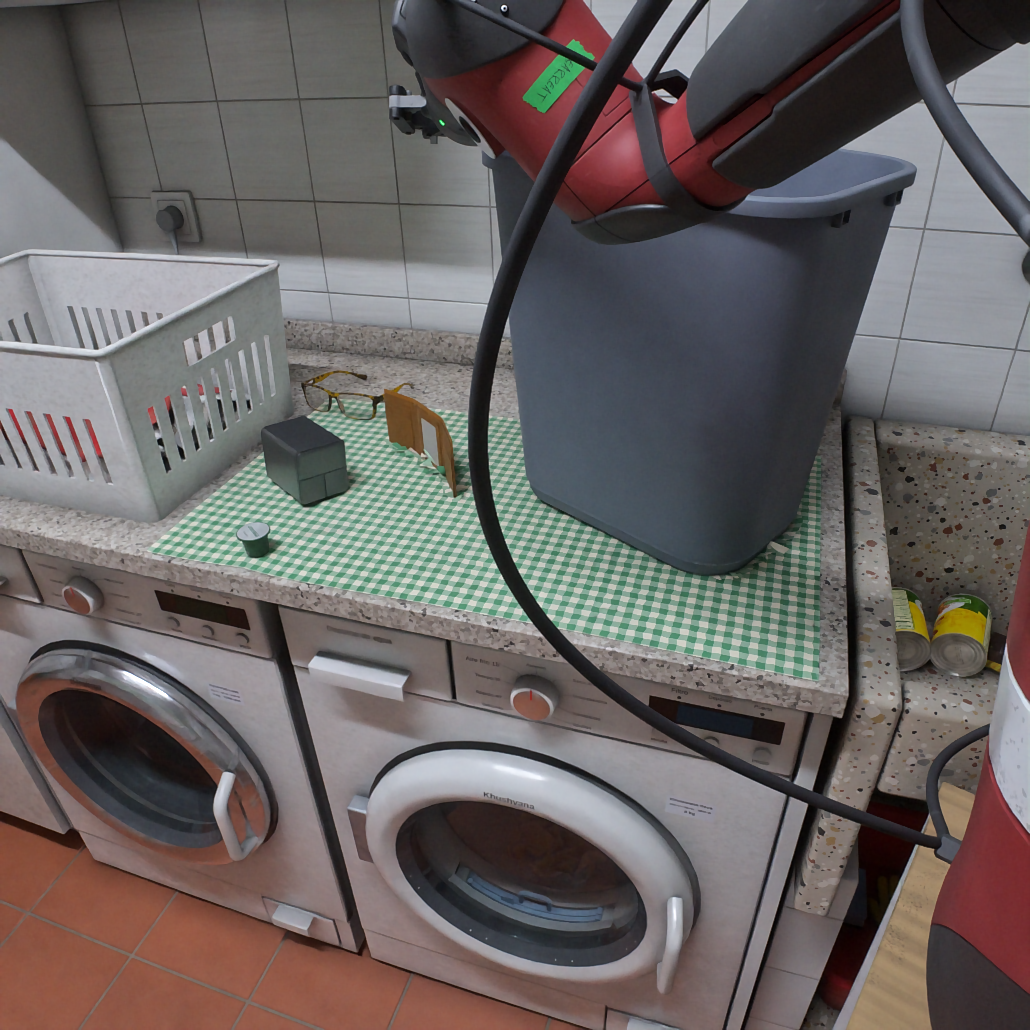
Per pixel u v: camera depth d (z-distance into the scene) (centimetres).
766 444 71.1
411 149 116.2
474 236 120.5
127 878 152.1
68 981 135.0
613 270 69.1
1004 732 18.3
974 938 20.5
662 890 91.2
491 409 116.4
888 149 97.1
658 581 81.0
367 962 137.6
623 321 71.1
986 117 91.9
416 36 43.0
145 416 87.8
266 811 115.7
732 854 90.7
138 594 99.6
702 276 63.1
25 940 141.4
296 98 117.5
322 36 111.3
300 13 110.5
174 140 127.4
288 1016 130.1
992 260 99.9
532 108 42.8
